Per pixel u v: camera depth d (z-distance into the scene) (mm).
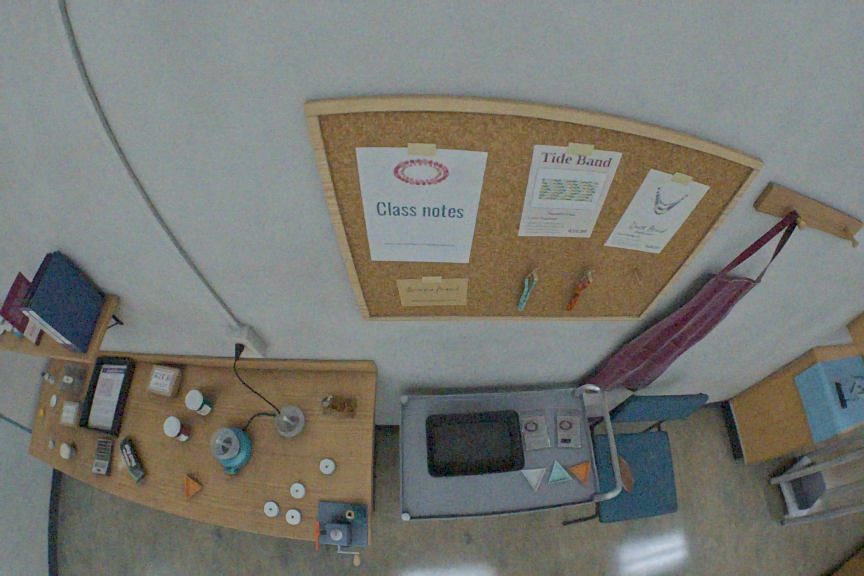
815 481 1585
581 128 436
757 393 1776
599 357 1160
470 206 556
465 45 341
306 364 1038
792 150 435
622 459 1415
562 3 294
